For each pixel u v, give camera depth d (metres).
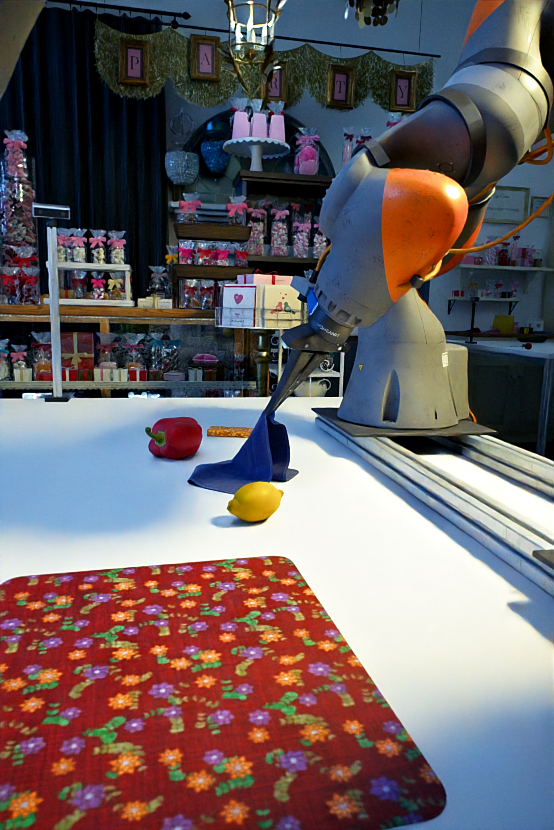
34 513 0.750
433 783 0.335
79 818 0.306
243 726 0.376
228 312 2.197
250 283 2.218
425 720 0.389
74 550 0.641
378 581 0.587
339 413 1.205
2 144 4.110
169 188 4.471
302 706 0.397
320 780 0.335
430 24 4.640
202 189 4.501
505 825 0.310
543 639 0.489
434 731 0.379
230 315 2.192
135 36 3.521
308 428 1.332
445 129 0.717
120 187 4.313
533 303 5.216
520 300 5.051
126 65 3.504
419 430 1.104
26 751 0.351
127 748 0.355
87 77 4.093
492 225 5.020
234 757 0.350
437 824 0.310
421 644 0.477
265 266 3.696
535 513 0.801
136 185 4.319
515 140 0.720
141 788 0.326
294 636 0.482
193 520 0.741
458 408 1.210
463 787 0.334
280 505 0.806
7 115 4.059
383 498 0.848
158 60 3.564
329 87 3.734
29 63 4.051
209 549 0.653
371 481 0.931
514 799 0.327
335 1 4.475
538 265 5.023
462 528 0.726
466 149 0.726
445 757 0.357
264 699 0.403
